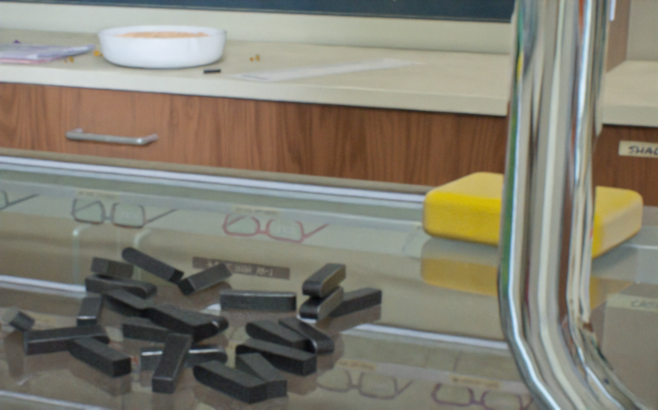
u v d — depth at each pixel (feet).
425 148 5.399
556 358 0.392
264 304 1.427
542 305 0.390
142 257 1.536
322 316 1.347
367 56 6.405
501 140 5.268
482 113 5.240
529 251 0.387
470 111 5.254
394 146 5.449
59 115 6.041
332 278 1.383
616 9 5.872
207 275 1.498
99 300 1.407
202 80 5.680
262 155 5.692
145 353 1.251
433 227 1.708
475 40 6.549
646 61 6.250
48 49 6.419
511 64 0.385
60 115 6.039
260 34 6.987
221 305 1.433
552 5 0.367
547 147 0.377
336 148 5.551
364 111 5.463
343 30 6.803
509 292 0.394
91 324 1.354
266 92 5.577
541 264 0.386
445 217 1.696
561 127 0.376
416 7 6.622
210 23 7.084
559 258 0.386
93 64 6.094
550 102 0.374
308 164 5.618
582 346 0.393
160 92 5.826
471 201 1.677
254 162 5.715
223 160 5.771
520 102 0.379
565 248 0.385
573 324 0.392
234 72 5.847
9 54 6.133
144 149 5.911
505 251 0.393
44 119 6.077
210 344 1.276
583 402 0.392
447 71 5.896
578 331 0.393
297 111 5.579
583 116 0.375
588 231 0.389
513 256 0.391
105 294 1.435
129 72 5.838
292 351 1.255
